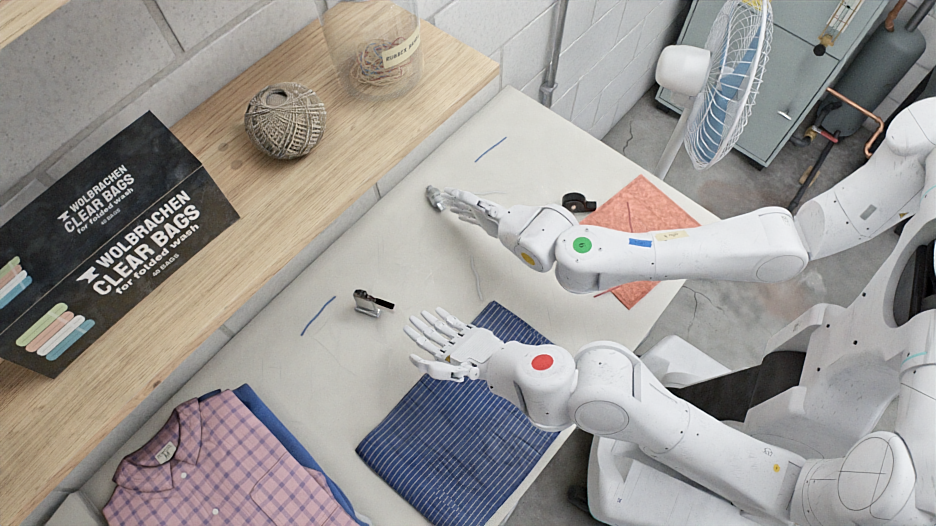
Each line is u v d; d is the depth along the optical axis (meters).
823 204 0.737
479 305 1.033
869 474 0.464
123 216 0.451
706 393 1.123
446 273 1.063
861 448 0.494
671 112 2.364
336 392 0.963
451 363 0.778
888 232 2.085
